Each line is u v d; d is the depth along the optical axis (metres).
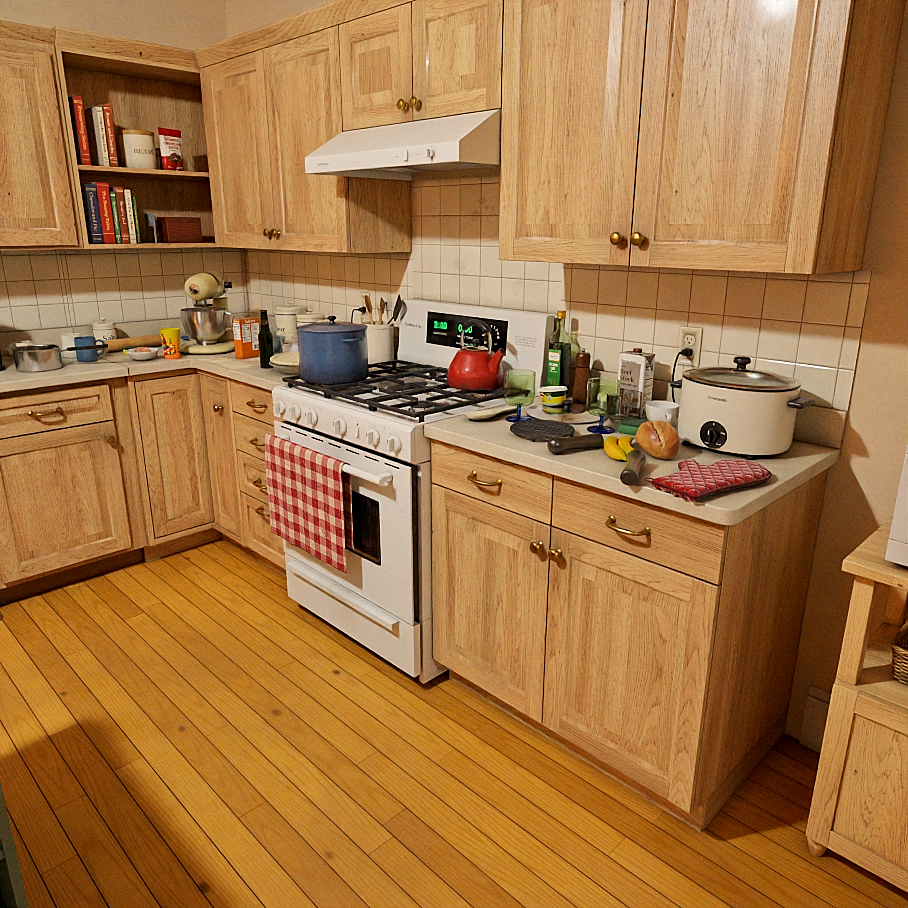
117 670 2.458
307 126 2.693
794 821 1.849
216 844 1.768
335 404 2.333
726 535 1.521
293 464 2.430
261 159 2.966
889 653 1.702
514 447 1.872
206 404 3.160
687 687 1.657
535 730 2.174
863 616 1.535
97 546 3.007
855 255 1.715
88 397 2.863
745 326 1.998
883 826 1.585
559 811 1.875
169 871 1.694
